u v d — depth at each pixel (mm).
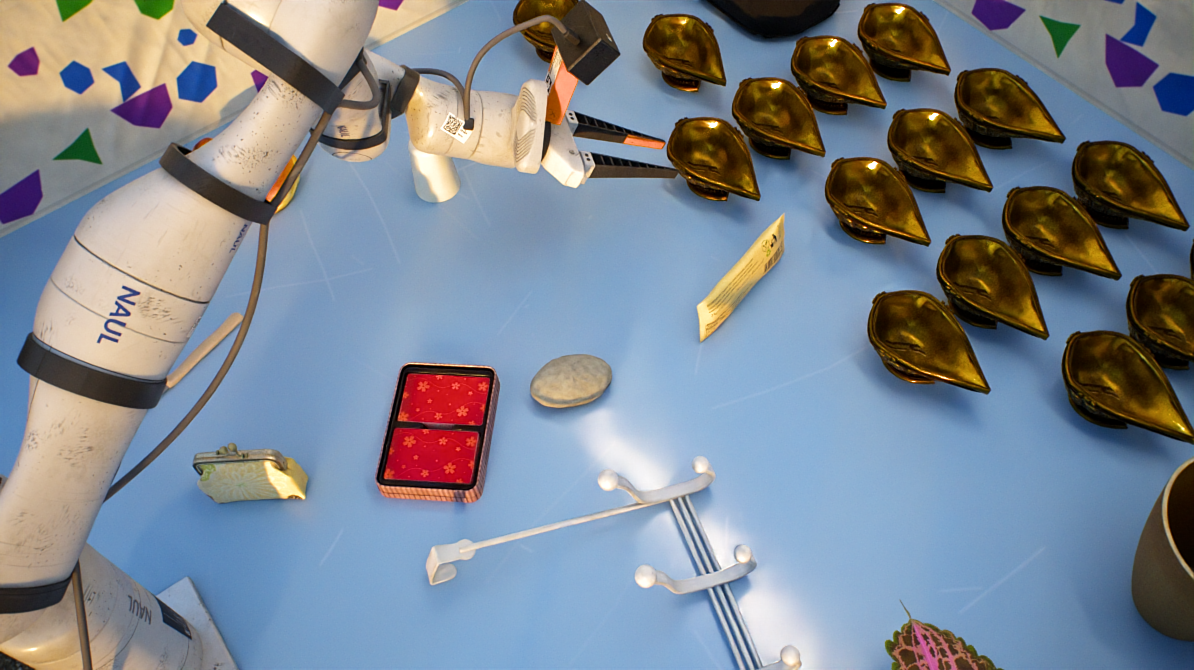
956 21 1326
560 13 1329
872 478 974
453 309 1117
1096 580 906
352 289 1141
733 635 899
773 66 1300
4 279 1180
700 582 908
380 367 1080
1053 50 1234
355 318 1118
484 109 985
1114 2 1130
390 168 1241
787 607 910
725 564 936
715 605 902
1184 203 1136
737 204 1175
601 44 937
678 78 1285
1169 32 1095
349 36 627
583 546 954
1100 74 1196
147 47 1166
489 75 1323
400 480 982
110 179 1255
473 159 1015
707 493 976
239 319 1120
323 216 1204
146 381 641
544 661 896
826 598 912
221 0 602
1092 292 1078
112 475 667
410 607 931
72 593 730
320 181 1236
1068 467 968
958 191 1166
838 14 1348
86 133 1193
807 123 1174
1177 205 1065
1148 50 1127
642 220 1171
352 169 1244
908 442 993
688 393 1039
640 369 1059
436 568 907
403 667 901
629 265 1136
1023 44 1267
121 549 981
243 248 1184
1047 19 1216
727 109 1262
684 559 941
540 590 933
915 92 1259
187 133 1278
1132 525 933
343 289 1141
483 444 993
